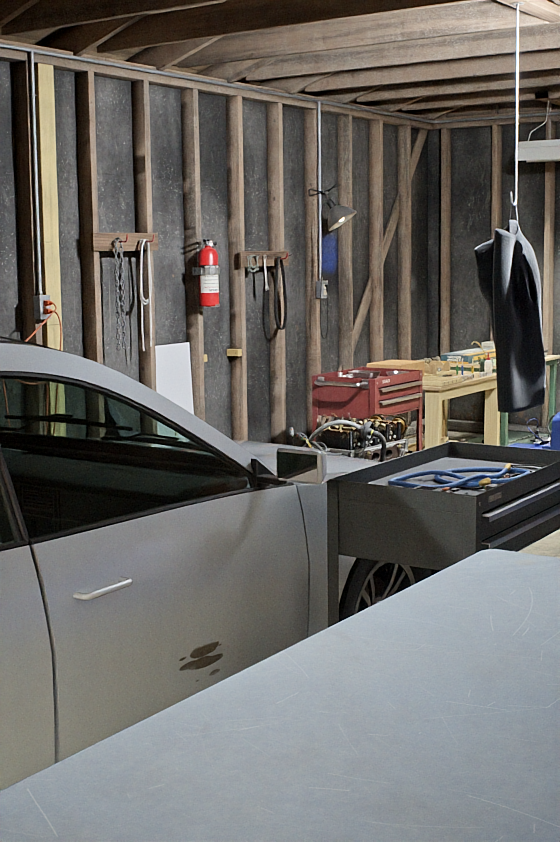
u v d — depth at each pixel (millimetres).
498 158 8444
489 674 390
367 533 3323
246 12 5145
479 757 326
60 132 5693
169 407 3110
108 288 6054
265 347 7247
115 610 2754
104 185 5971
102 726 2740
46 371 2810
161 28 5415
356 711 360
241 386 6940
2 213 5426
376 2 4789
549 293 8348
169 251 6432
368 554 3330
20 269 5544
